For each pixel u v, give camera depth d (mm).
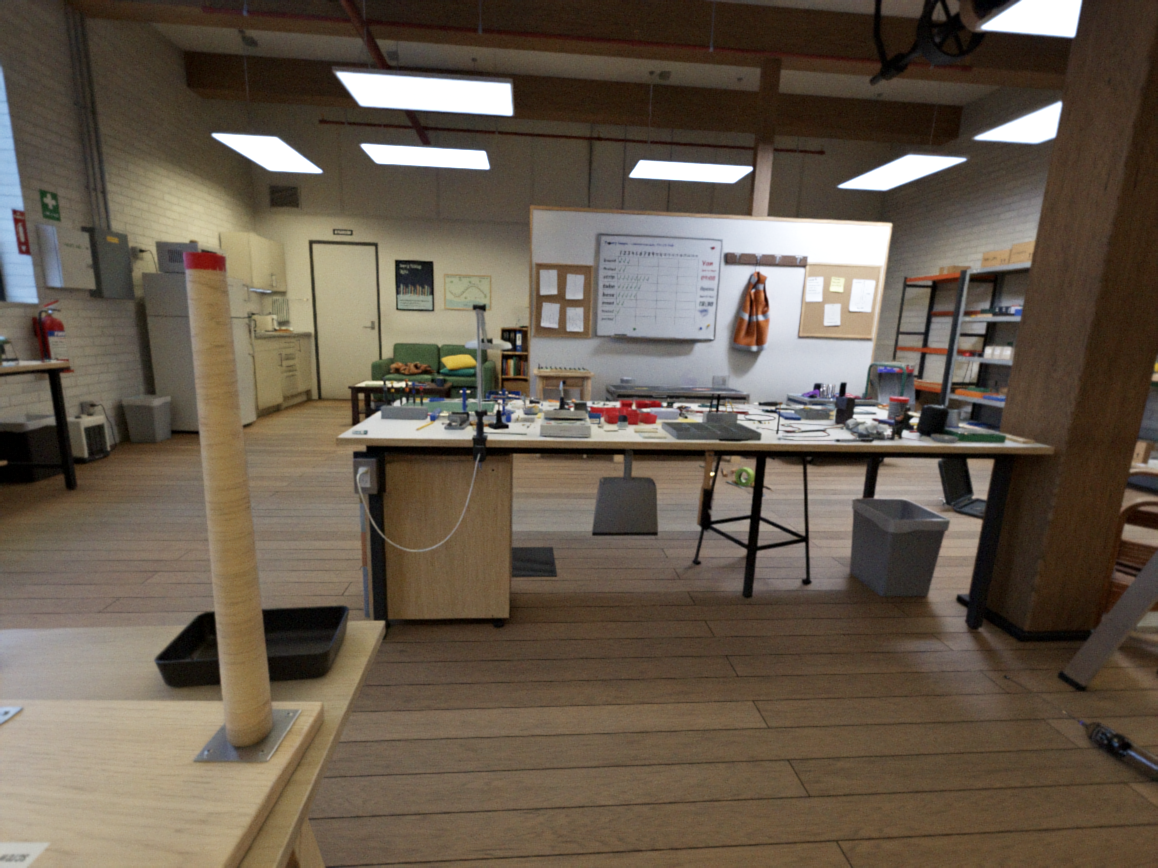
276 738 466
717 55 4519
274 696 550
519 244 7232
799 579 2486
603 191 7186
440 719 1543
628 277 4764
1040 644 2019
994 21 2859
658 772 1384
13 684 555
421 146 5266
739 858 1165
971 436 1932
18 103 3693
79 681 563
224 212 6209
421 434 1768
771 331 4974
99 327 4421
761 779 1372
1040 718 1625
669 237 4722
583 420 1869
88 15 4213
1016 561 2078
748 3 4352
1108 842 1230
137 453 4307
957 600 2326
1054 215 1948
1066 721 1616
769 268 4860
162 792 412
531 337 4810
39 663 589
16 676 567
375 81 3823
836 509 3488
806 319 4967
